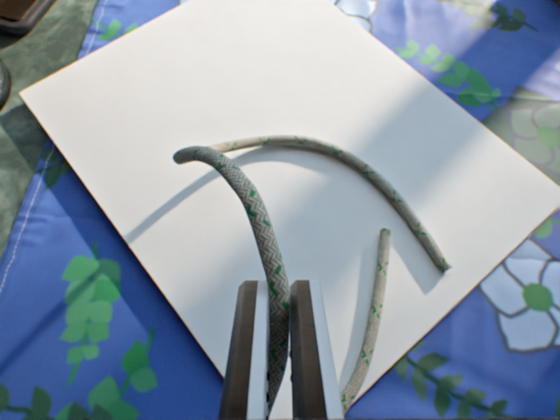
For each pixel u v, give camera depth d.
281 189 0.256
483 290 0.237
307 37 0.307
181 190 0.256
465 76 0.300
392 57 0.299
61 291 0.238
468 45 0.313
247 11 0.318
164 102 0.283
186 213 0.250
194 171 0.262
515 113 0.287
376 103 0.283
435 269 0.236
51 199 0.262
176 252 0.240
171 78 0.292
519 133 0.281
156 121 0.277
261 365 0.098
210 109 0.281
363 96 0.285
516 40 0.315
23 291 0.238
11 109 0.291
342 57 0.299
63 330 0.229
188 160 0.175
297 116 0.278
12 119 0.287
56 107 0.282
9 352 0.225
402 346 0.219
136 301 0.236
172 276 0.234
